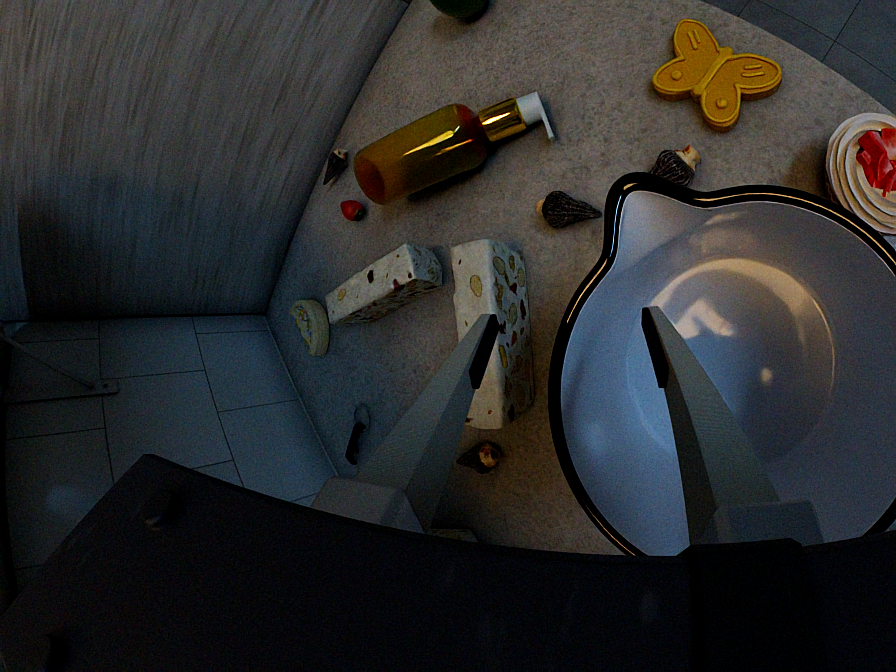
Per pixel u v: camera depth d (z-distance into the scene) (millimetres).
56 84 202
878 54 402
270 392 520
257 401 496
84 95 231
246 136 386
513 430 295
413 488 66
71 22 171
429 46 333
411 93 354
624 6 199
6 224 248
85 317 411
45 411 294
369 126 404
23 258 288
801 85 132
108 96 250
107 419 344
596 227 240
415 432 77
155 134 314
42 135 225
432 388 91
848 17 426
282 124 401
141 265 416
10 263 277
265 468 431
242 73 325
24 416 271
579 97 237
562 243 259
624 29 203
